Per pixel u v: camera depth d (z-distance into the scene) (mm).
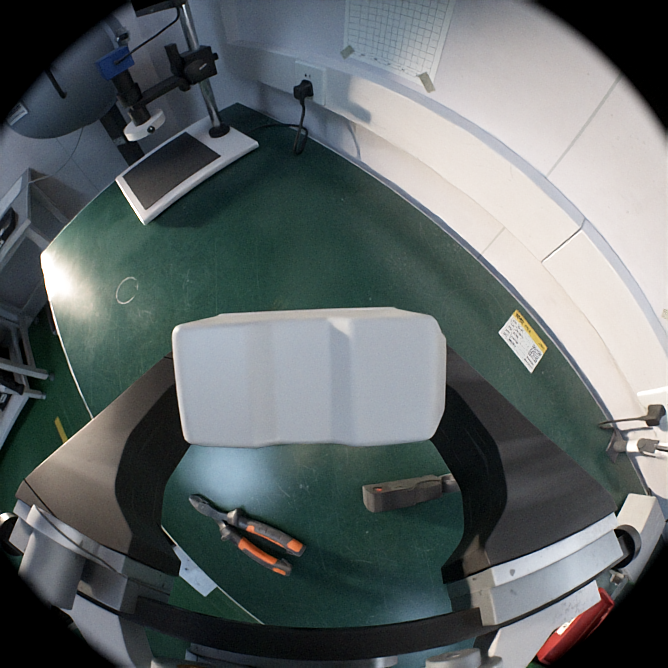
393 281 462
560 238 289
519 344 436
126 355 416
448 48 220
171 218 496
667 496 278
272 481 373
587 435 389
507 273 465
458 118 298
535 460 52
